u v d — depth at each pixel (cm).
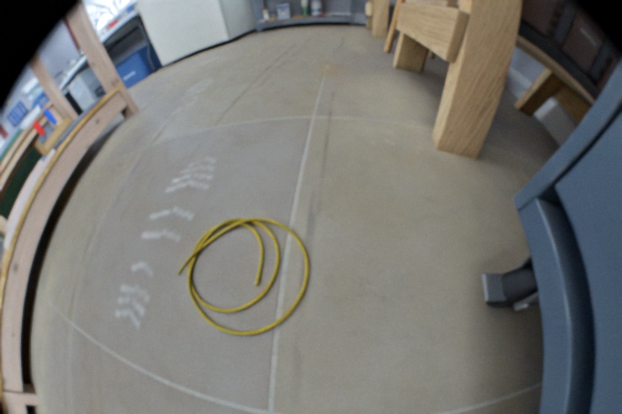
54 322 17.2
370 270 21.4
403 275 21.1
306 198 25.0
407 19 23.3
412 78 42.6
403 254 22.0
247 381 17.3
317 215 24.0
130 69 76.5
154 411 14.9
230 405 16.3
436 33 16.1
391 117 32.4
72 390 12.7
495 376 16.3
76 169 40.4
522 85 44.8
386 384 17.1
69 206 30.5
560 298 6.7
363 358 18.2
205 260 22.2
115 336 18.1
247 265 21.8
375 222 23.6
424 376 17.2
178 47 75.6
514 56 40.1
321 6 91.1
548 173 7.2
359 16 103.7
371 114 32.7
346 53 52.5
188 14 51.2
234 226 23.2
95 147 44.0
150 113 43.8
